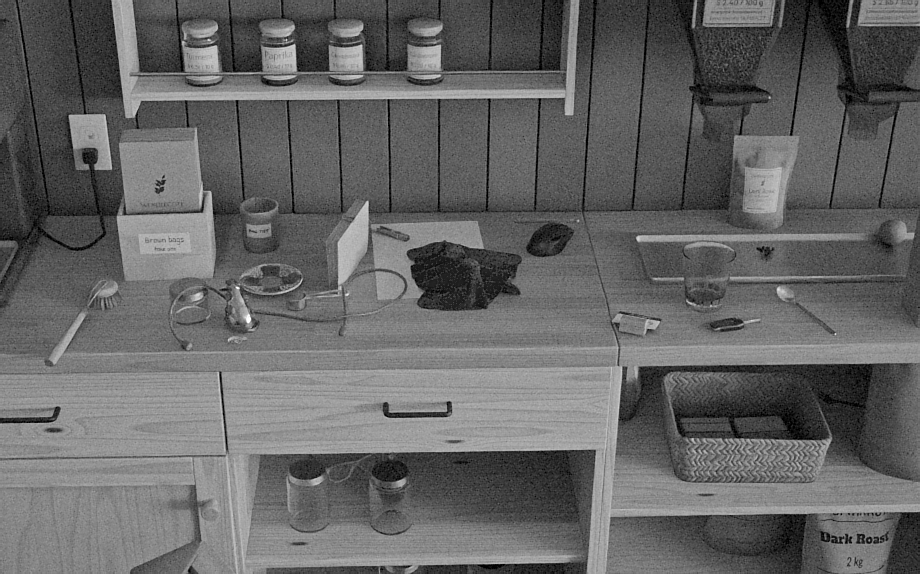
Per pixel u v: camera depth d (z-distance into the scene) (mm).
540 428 2393
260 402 2347
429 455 2868
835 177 2707
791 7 2529
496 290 2402
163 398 2337
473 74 2468
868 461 2654
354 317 2360
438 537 2636
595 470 2467
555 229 2584
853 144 2671
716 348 2286
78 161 2630
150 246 2436
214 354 2261
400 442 2398
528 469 2827
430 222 2679
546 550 2605
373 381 2333
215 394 2336
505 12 2517
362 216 2502
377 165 2661
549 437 2403
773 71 2590
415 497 2744
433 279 2424
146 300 2408
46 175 2650
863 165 2694
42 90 2564
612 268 2520
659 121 2634
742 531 2962
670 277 2458
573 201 2713
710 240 2610
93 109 2585
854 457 2685
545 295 2431
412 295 2427
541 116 2621
